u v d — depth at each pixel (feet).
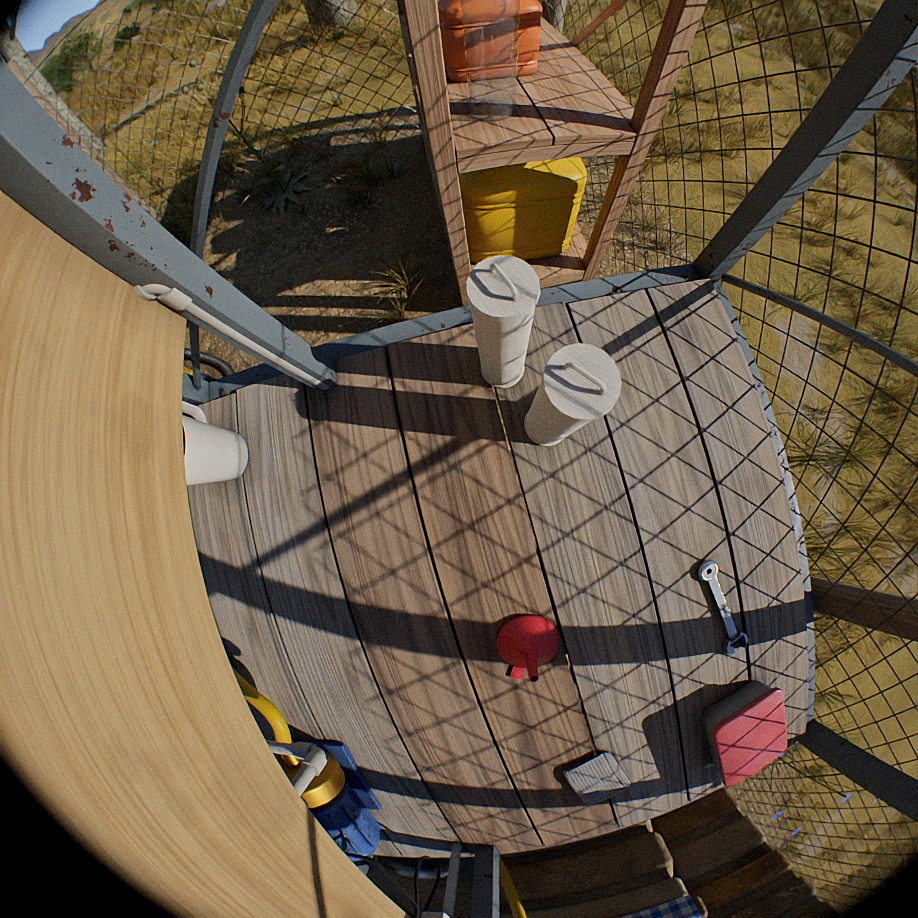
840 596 1.337
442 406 1.698
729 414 1.707
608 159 4.255
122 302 0.538
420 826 1.039
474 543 1.544
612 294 1.970
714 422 1.695
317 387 1.656
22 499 0.204
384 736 1.246
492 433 1.671
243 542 1.486
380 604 1.451
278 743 0.791
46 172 0.190
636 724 1.285
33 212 0.218
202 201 0.673
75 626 0.221
